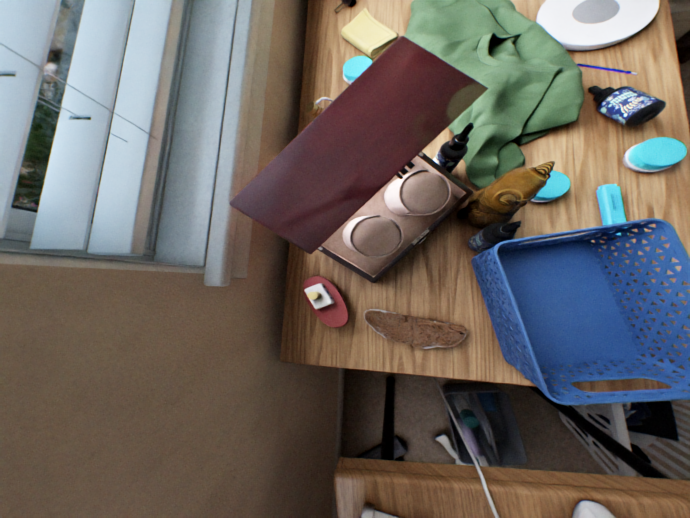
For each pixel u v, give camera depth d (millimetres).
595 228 285
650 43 408
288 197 204
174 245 320
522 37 415
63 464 180
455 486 391
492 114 380
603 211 378
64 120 216
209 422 323
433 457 1042
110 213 242
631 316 343
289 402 573
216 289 331
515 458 910
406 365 412
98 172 210
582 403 264
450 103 197
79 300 187
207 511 322
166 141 343
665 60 400
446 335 393
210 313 321
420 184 301
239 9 357
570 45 419
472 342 397
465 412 878
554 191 379
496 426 1010
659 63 401
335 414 1042
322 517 871
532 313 380
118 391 215
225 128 331
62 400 179
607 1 415
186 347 285
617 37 403
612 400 260
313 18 555
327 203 203
